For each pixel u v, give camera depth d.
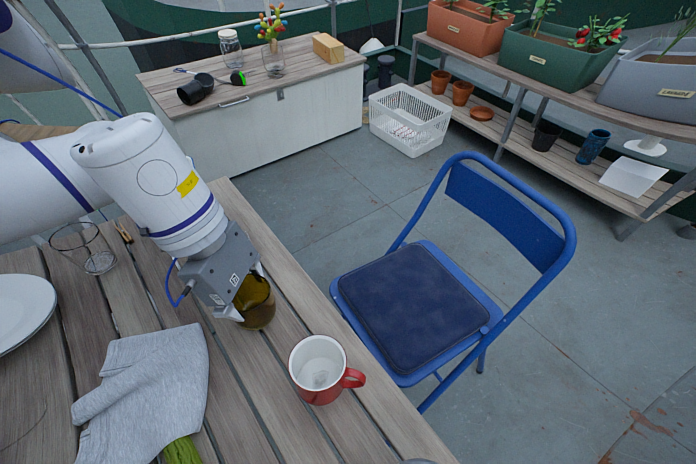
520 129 2.112
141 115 0.418
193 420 0.525
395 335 0.888
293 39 2.210
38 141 0.470
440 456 0.516
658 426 1.230
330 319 0.660
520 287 1.567
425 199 1.025
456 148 2.260
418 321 0.909
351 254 1.688
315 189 1.999
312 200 1.938
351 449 0.522
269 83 1.822
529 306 1.505
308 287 0.706
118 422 0.540
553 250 0.797
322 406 0.560
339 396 0.570
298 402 0.564
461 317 0.923
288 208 1.896
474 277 1.602
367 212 1.878
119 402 0.561
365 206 1.908
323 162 2.163
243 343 0.629
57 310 0.686
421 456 0.516
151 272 0.731
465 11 2.074
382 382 0.585
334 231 1.786
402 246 1.101
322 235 1.768
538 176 2.076
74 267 0.739
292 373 0.518
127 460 0.508
